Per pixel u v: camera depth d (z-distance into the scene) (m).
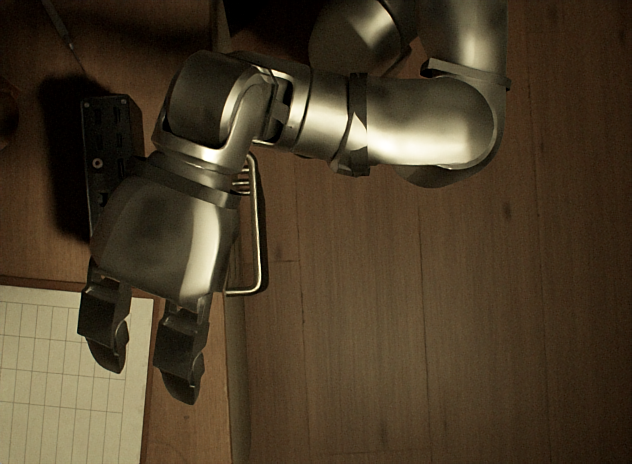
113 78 1.144
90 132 1.052
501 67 0.865
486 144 0.840
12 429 1.121
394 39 1.314
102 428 1.124
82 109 1.052
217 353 1.136
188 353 0.786
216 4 1.381
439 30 0.861
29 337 1.126
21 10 1.145
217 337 1.136
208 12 1.150
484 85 0.855
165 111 0.778
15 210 1.136
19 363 1.124
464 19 0.854
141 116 1.133
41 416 1.123
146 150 1.142
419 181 0.869
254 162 1.275
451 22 0.855
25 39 1.143
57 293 1.128
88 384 1.125
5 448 1.120
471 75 0.849
